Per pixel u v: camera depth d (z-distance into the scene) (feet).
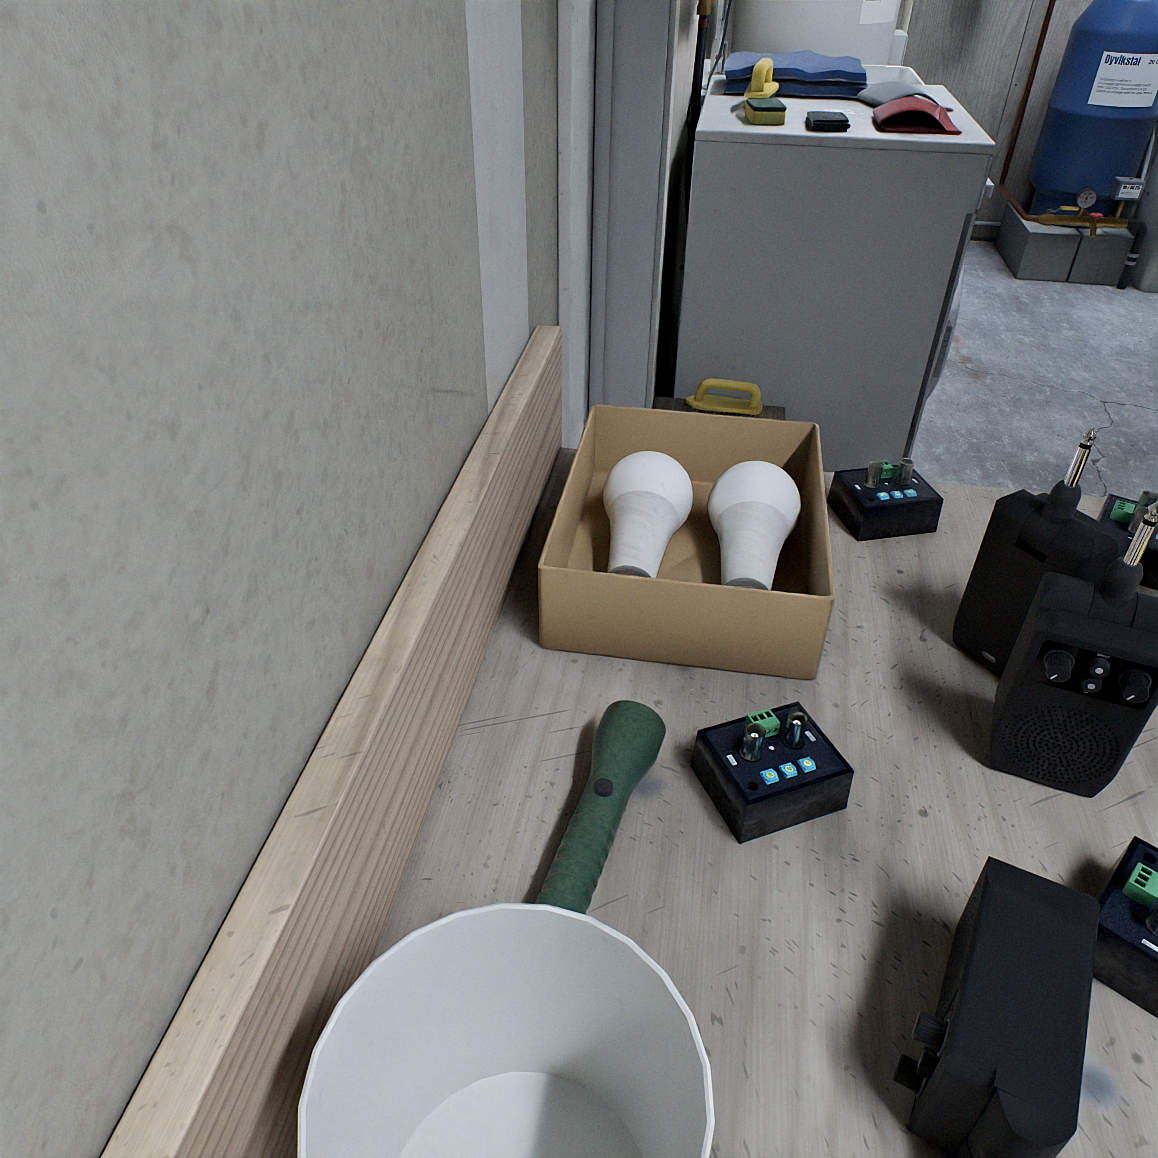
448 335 1.489
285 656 1.009
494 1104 1.075
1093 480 8.024
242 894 0.937
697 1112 0.812
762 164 5.693
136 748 0.747
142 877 0.776
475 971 0.975
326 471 1.065
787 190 5.760
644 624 1.650
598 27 4.843
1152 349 10.346
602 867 1.291
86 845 0.696
